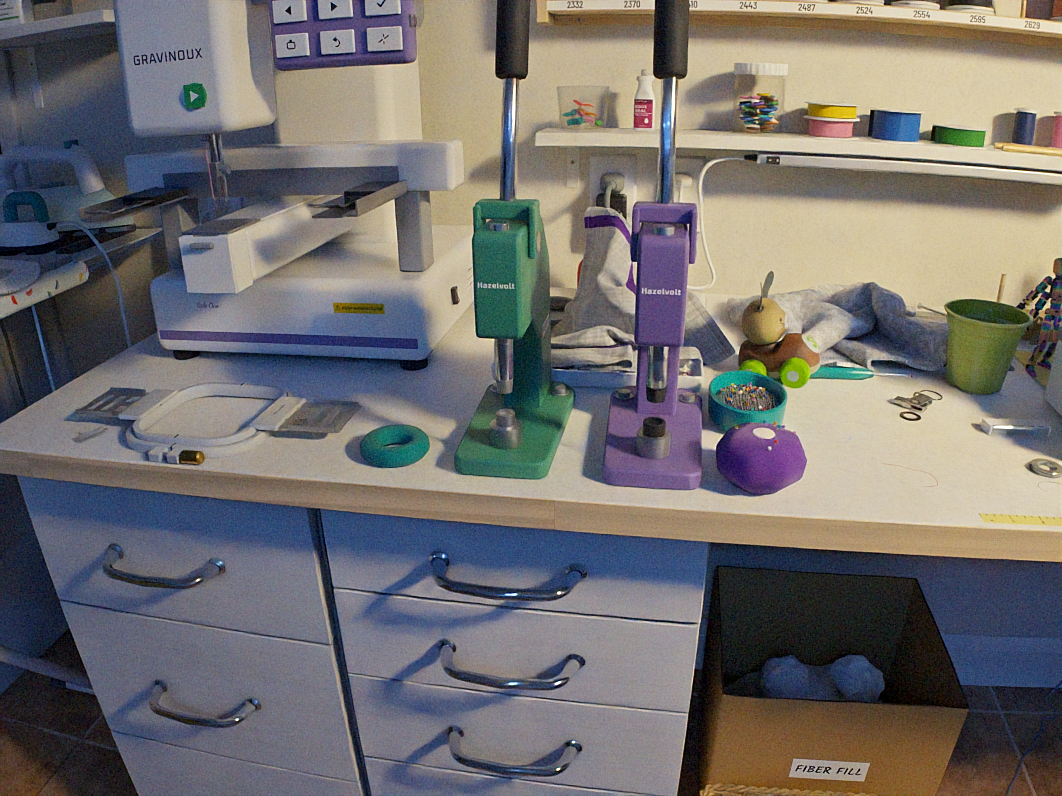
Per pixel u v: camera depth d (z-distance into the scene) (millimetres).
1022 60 950
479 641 744
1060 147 952
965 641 1337
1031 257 1056
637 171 1115
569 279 1201
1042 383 804
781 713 998
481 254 579
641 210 582
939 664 1067
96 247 1100
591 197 1137
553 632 723
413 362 861
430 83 1113
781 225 1110
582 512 608
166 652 840
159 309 879
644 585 683
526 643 734
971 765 1195
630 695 740
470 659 756
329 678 805
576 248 1179
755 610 1289
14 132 1242
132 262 1324
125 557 788
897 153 948
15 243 1045
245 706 835
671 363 688
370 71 904
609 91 1075
